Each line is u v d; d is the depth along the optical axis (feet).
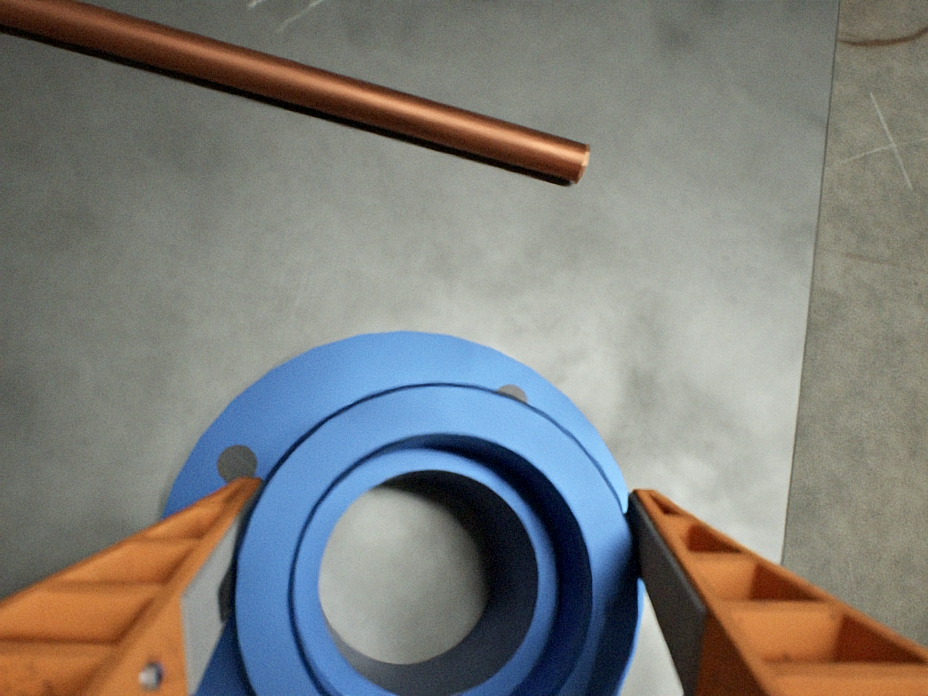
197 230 0.582
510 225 0.631
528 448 0.424
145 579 0.371
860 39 4.545
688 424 0.623
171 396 0.553
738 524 0.613
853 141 4.377
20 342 0.542
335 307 0.589
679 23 0.705
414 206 0.619
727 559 0.371
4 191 0.561
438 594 0.559
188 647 0.330
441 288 0.608
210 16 0.620
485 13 0.668
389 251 0.607
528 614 0.464
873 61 4.529
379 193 0.615
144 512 0.534
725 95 0.697
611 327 0.628
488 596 0.565
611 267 0.640
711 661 0.318
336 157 0.615
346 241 0.602
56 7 0.566
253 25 0.626
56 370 0.542
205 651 0.350
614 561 0.420
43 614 0.321
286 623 0.382
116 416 0.544
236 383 0.564
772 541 0.616
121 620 0.323
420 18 0.655
